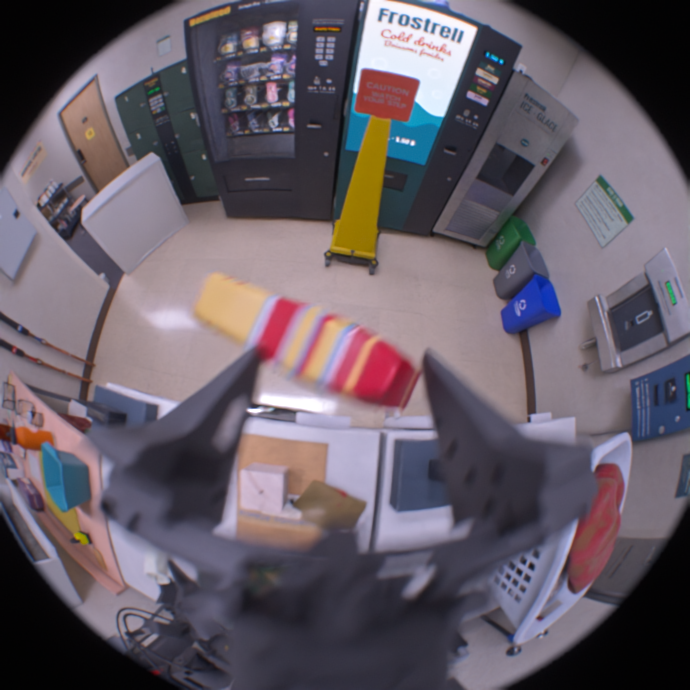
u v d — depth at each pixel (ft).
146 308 4.548
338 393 0.306
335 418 1.679
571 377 3.425
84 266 3.108
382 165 3.071
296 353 0.325
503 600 0.656
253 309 0.397
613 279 2.229
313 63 1.777
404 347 4.888
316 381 0.304
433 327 5.118
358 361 0.294
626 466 0.649
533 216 4.462
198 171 4.532
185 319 4.582
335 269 5.337
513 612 0.465
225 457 0.246
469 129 2.654
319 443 1.348
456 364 4.890
